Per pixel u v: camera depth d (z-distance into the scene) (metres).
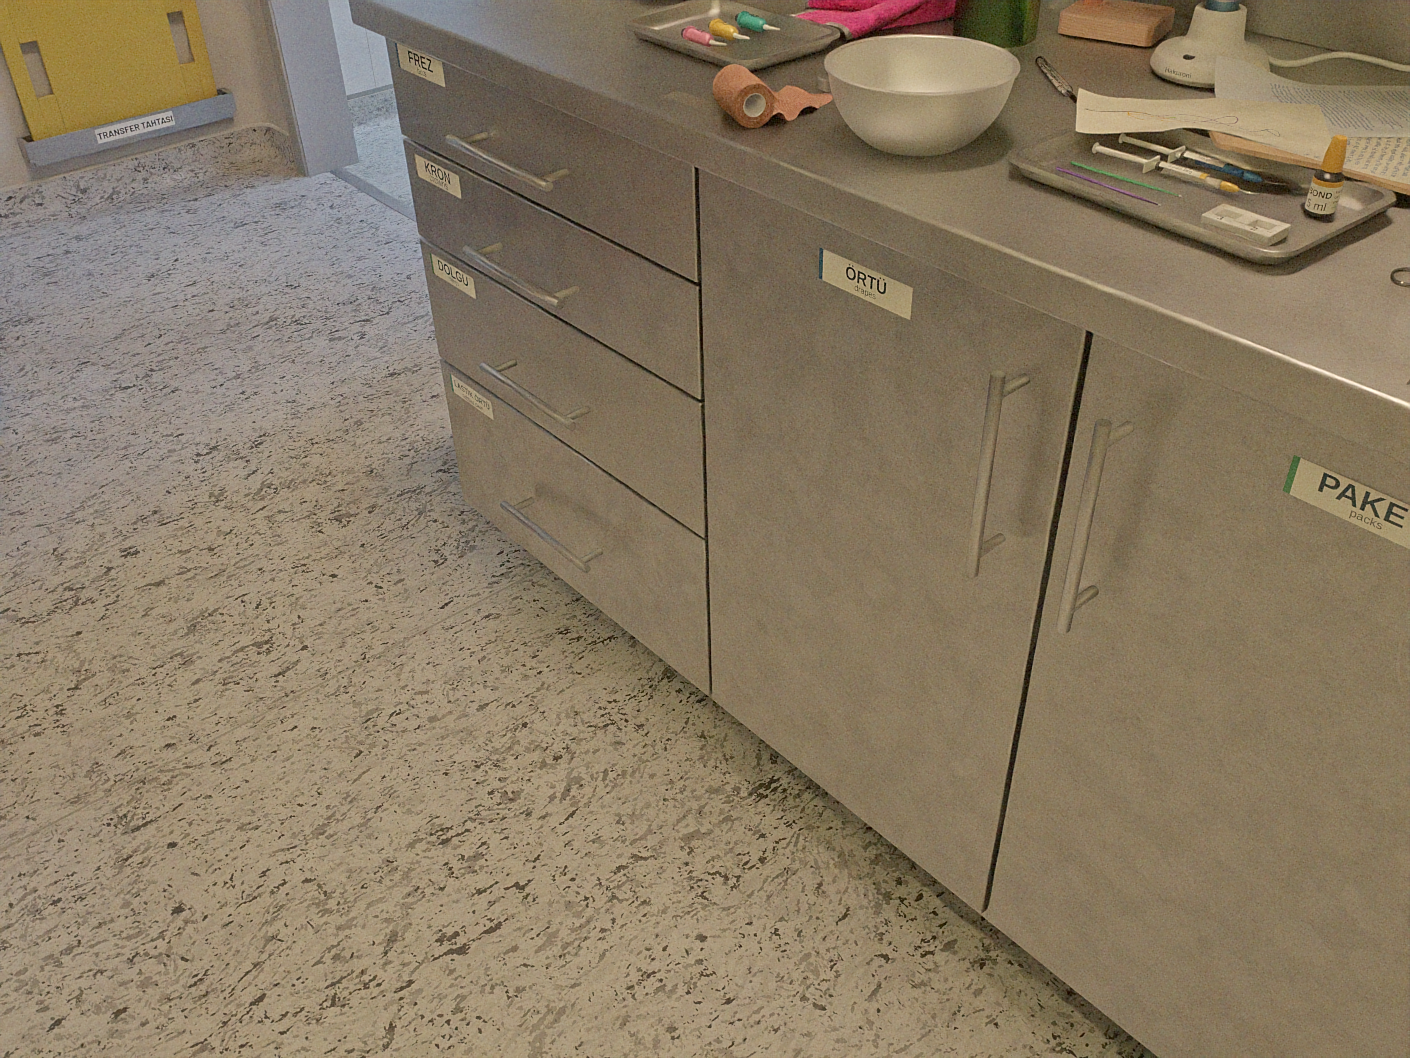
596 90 1.227
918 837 1.405
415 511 2.205
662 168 1.258
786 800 1.672
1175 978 1.171
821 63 1.273
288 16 3.213
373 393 2.526
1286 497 0.873
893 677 1.316
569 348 1.550
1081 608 1.067
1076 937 1.261
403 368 2.603
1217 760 1.021
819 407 1.224
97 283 2.950
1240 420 0.875
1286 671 0.933
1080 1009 1.423
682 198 1.253
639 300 1.387
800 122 1.140
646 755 1.741
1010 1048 1.387
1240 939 1.085
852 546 1.276
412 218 3.203
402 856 1.613
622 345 1.453
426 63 1.527
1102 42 1.308
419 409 2.474
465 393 1.836
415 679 1.870
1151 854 1.127
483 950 1.500
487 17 1.430
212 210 3.276
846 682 1.387
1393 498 0.813
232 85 3.420
